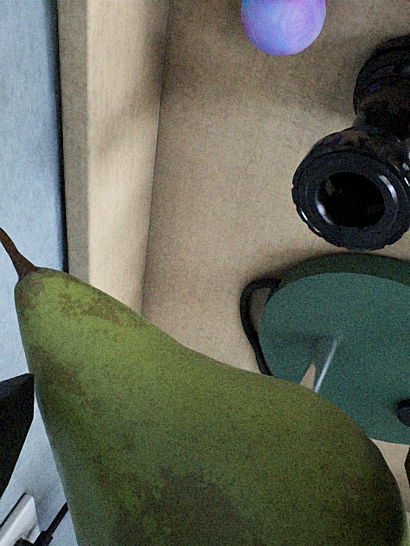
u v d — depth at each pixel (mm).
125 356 116
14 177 287
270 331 396
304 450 106
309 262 366
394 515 107
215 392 115
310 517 98
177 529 100
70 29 255
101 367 114
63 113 287
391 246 340
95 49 259
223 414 111
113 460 108
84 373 113
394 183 204
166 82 338
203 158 360
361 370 378
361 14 269
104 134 299
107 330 118
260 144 336
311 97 305
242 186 360
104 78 276
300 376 408
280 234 371
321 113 308
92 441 110
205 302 443
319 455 106
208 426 109
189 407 112
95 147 296
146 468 106
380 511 105
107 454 109
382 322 345
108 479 108
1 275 313
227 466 104
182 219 400
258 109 323
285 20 249
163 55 324
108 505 107
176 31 315
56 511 585
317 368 355
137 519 104
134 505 105
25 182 298
